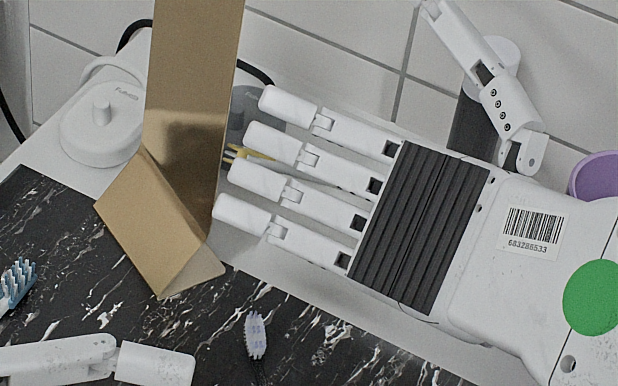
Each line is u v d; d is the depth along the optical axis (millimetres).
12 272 795
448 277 630
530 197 556
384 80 920
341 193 892
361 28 902
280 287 830
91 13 1018
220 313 810
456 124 848
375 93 931
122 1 994
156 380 525
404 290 642
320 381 783
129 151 884
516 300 545
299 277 838
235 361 786
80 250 832
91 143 873
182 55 758
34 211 850
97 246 835
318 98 955
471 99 827
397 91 921
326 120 706
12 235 834
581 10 814
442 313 627
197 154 778
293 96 706
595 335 515
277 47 949
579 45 829
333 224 693
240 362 786
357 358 798
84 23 1028
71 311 798
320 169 700
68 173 877
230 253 845
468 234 629
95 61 951
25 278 793
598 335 514
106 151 872
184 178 802
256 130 704
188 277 825
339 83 941
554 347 526
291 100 704
